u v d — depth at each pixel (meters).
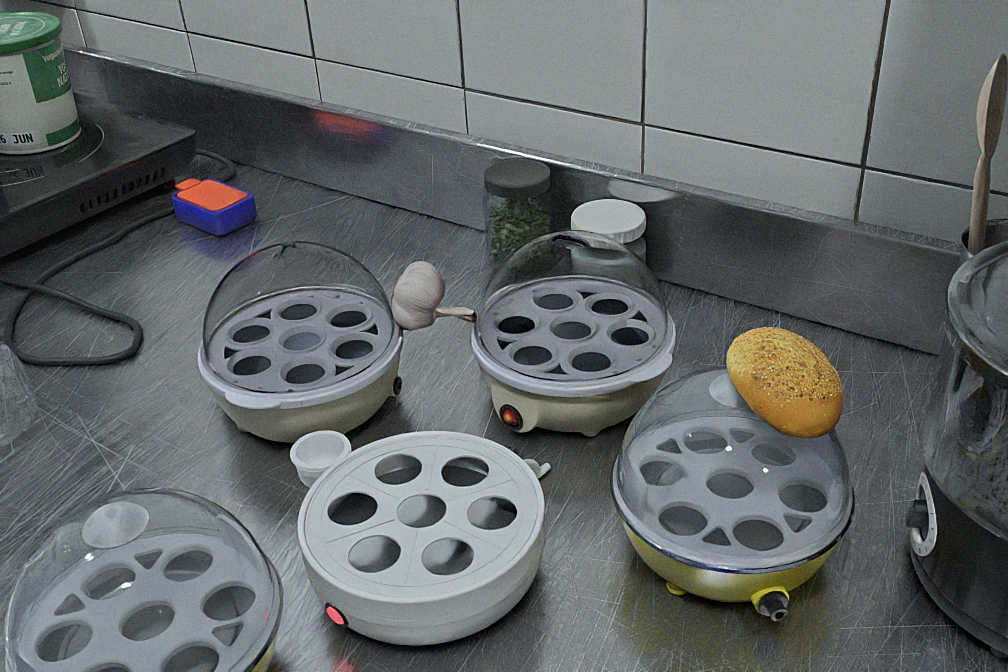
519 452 0.828
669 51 0.927
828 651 0.658
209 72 1.282
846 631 0.670
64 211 1.131
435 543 0.701
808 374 0.626
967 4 0.778
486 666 0.661
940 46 0.802
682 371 0.905
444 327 0.980
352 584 0.649
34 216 1.103
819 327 0.950
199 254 1.119
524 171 1.023
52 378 0.943
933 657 0.651
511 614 0.694
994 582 0.619
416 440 0.761
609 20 0.945
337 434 0.769
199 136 1.320
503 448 0.745
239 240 1.141
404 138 1.126
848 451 0.810
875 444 0.815
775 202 0.941
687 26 0.907
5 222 1.077
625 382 0.797
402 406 0.884
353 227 1.153
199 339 0.984
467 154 1.088
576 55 0.982
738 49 0.891
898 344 0.919
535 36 0.997
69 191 1.125
